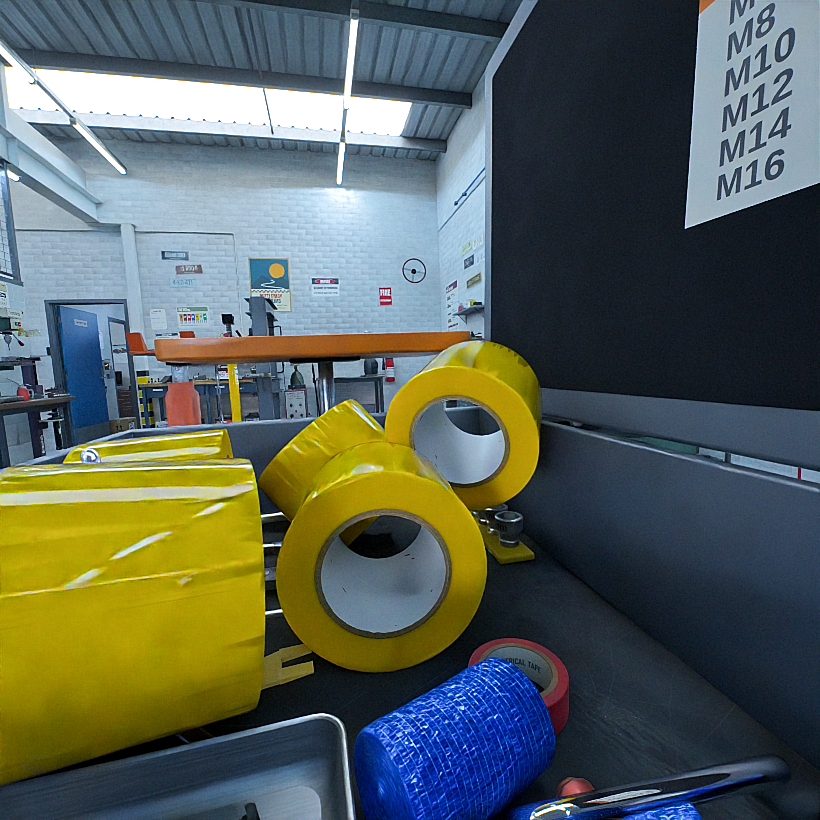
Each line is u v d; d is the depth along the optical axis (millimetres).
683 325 259
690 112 248
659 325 278
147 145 5742
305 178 6259
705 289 243
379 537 461
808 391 192
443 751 151
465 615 258
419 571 304
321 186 6322
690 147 249
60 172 4767
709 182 237
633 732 206
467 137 5274
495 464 347
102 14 3657
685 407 261
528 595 333
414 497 246
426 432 379
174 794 168
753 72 210
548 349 416
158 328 5991
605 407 336
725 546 223
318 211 6346
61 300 5679
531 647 245
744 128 216
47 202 5534
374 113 5353
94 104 4880
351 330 6632
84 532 155
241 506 186
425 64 4537
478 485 344
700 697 225
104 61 4141
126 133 5556
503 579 360
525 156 448
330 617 248
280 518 489
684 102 252
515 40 460
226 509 182
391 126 5690
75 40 3923
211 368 6209
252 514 185
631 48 292
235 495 190
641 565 286
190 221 5957
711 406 243
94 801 161
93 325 6628
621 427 319
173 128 5259
